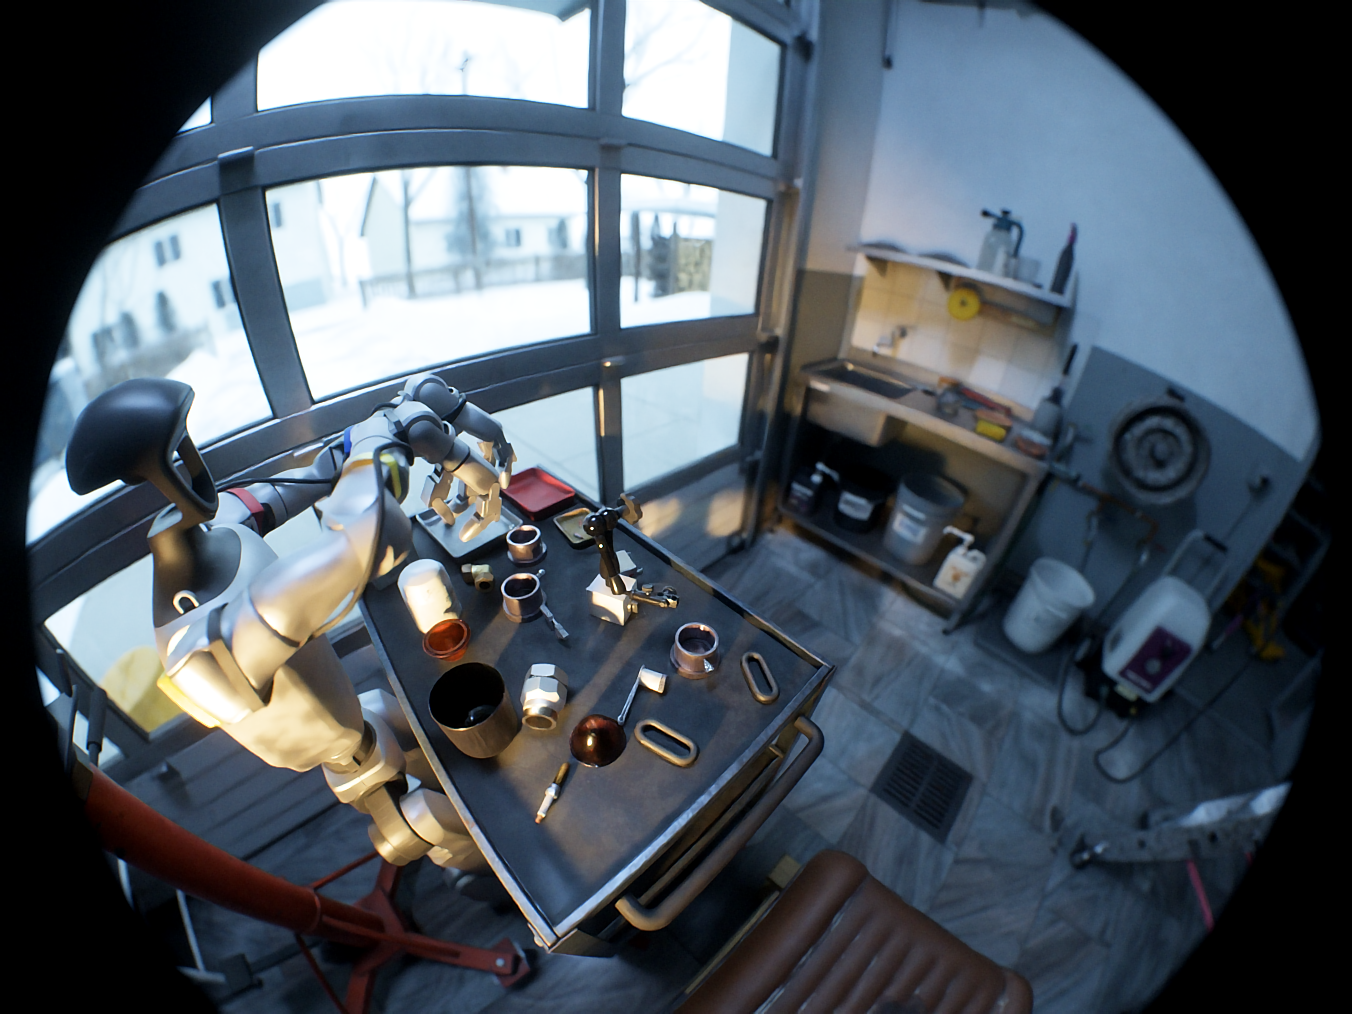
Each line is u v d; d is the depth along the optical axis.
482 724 0.415
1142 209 0.841
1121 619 1.406
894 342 1.761
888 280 1.714
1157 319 0.995
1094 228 1.016
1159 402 0.965
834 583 2.010
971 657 1.668
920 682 1.569
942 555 1.950
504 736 0.457
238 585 0.301
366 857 0.763
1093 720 1.306
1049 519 1.642
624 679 0.574
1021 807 1.140
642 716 0.531
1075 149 0.900
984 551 1.944
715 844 0.968
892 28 1.022
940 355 1.713
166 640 0.237
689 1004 0.518
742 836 0.435
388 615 0.628
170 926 0.555
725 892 1.001
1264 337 0.675
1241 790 0.948
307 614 0.279
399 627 0.611
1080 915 0.817
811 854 1.083
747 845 1.106
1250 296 0.660
